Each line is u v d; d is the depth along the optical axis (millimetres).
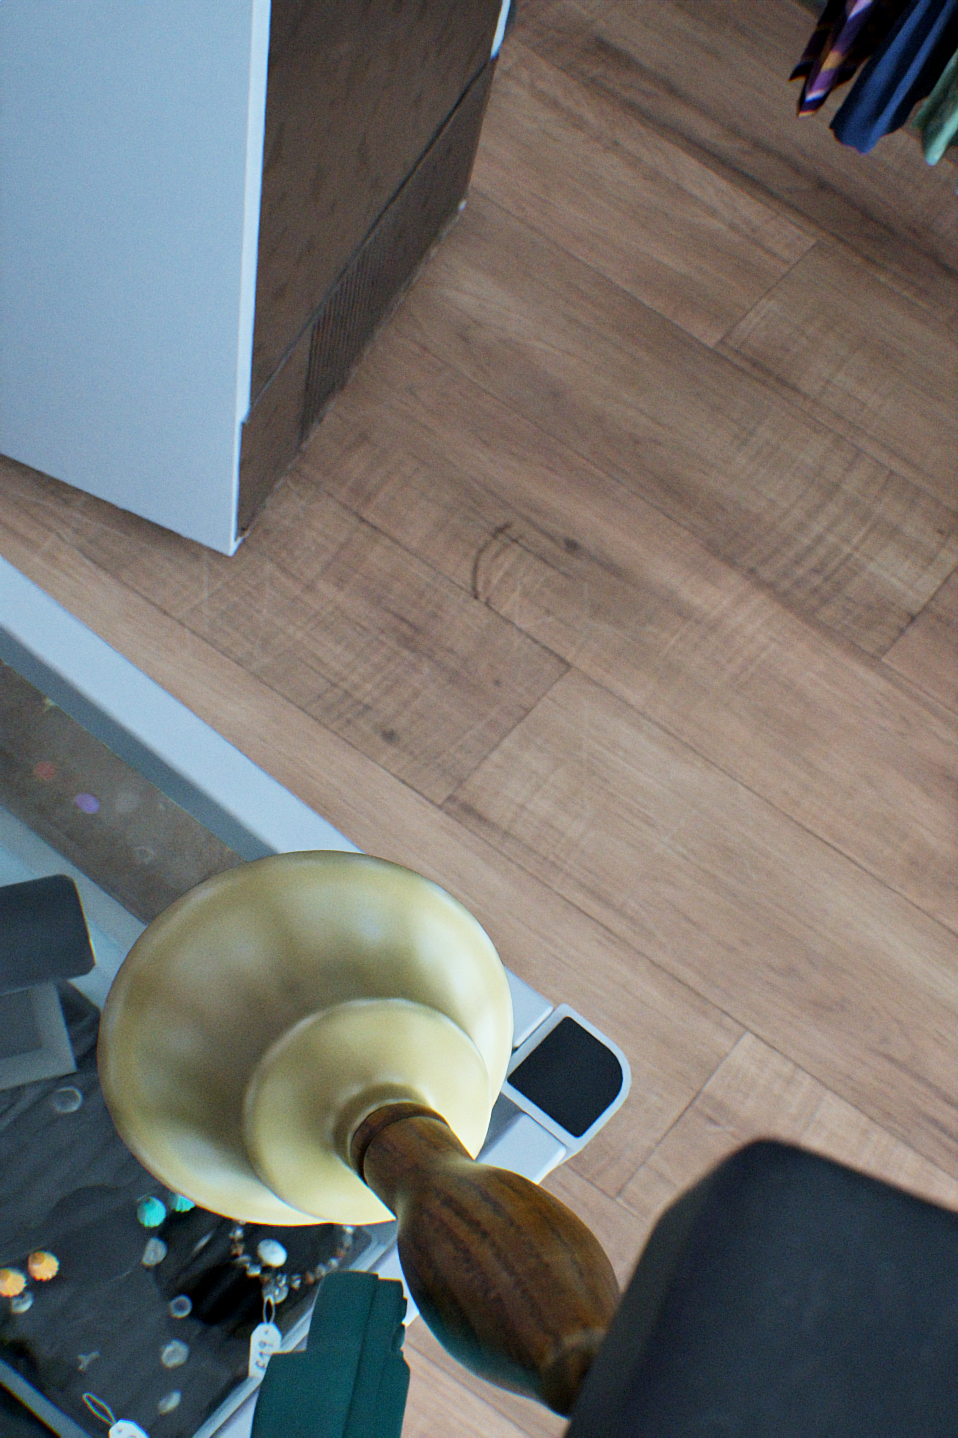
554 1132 648
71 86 1156
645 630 1738
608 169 1937
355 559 1718
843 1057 1609
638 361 1851
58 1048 894
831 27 1636
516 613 1723
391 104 1406
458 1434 1444
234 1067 335
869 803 1706
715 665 1735
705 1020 1603
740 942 1635
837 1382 96
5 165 1265
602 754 1683
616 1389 101
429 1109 313
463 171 1782
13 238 1345
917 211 1980
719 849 1665
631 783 1676
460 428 1790
